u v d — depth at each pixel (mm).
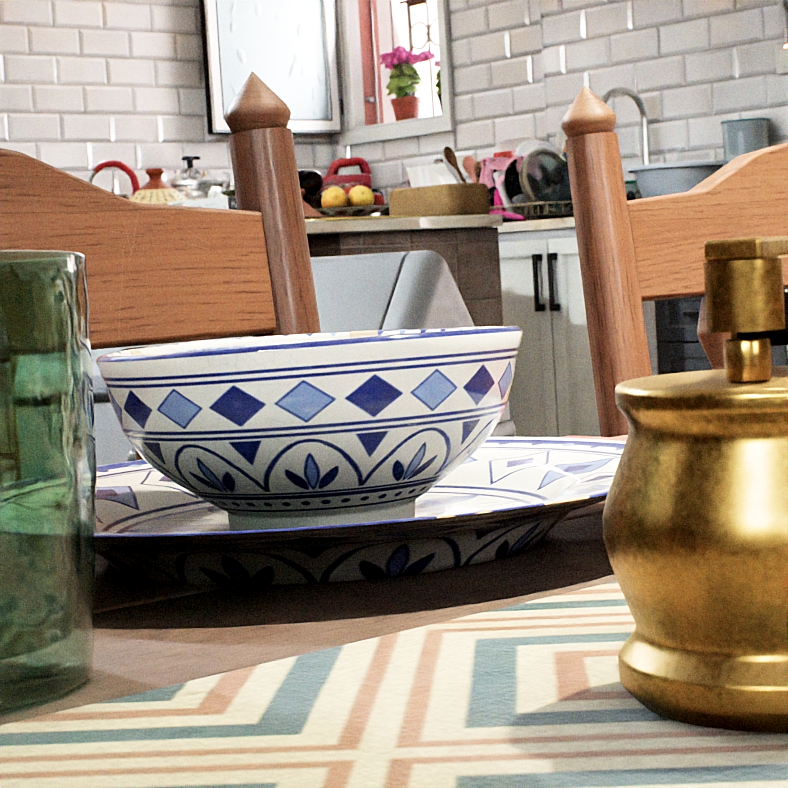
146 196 5857
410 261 2107
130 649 431
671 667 323
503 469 627
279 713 351
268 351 502
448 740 323
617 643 396
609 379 1041
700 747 309
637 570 325
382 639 415
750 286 319
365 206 4569
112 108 6326
